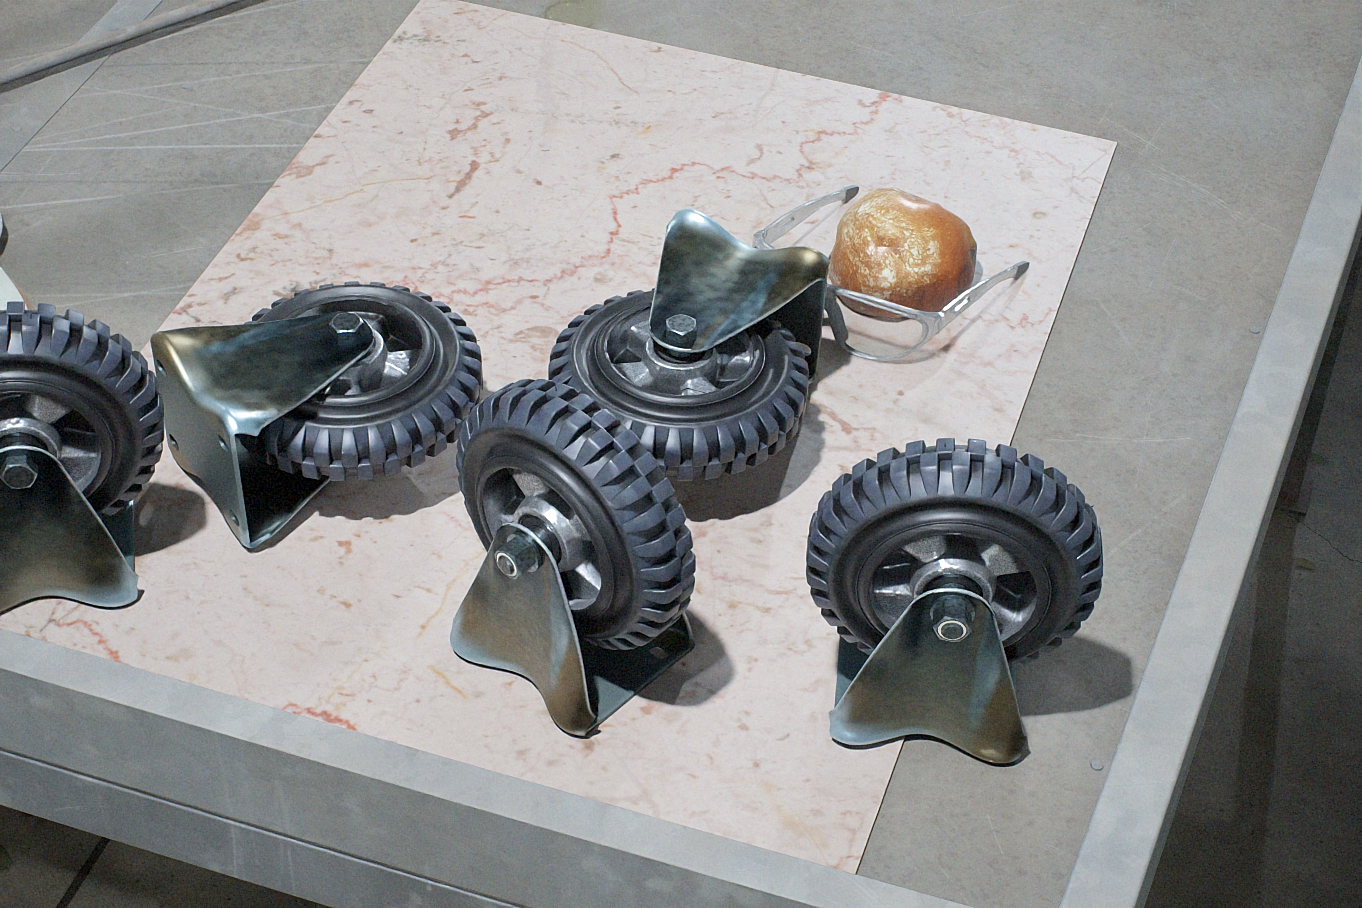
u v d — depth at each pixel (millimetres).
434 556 1460
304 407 1446
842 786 1339
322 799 1272
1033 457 1279
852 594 1323
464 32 1887
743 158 1776
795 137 1798
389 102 1813
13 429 1346
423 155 1764
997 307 1657
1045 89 1862
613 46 1880
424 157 1762
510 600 1354
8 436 1349
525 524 1326
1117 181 1776
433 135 1783
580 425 1275
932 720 1356
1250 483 1434
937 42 1906
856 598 1316
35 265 1658
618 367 1486
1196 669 1322
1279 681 2383
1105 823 1240
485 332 1618
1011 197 1752
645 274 1670
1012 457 1272
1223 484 1433
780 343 1504
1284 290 1573
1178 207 1755
